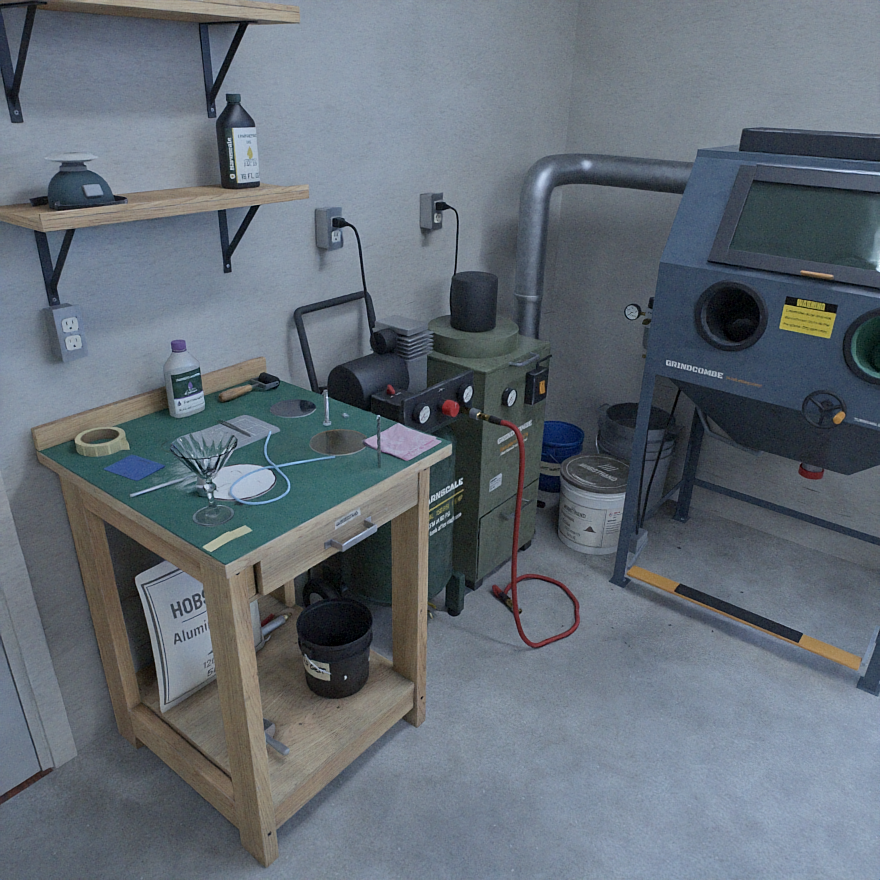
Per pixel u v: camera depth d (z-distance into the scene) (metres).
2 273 1.455
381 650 2.300
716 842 1.737
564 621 2.447
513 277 2.930
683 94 2.621
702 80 2.567
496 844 1.720
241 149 1.669
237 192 1.572
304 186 1.708
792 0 2.327
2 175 1.405
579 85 2.842
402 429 1.710
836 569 2.753
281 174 1.913
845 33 2.271
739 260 2.020
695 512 3.101
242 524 1.344
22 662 1.729
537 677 2.212
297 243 2.021
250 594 1.364
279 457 1.586
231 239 1.851
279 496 1.428
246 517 1.366
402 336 2.106
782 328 2.006
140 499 1.414
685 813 1.805
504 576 2.664
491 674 2.219
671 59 2.606
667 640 2.375
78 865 1.645
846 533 2.669
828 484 2.758
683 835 1.752
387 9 2.032
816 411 2.023
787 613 2.513
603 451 2.988
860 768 1.938
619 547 2.584
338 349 2.266
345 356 2.300
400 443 1.653
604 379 3.201
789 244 2.472
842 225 2.357
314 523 1.382
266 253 1.948
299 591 2.449
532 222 2.492
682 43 2.567
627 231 2.917
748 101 2.500
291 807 1.679
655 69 2.651
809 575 2.714
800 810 1.820
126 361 1.720
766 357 2.058
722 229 2.058
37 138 1.434
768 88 2.450
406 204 2.320
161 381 1.809
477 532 2.466
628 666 2.264
